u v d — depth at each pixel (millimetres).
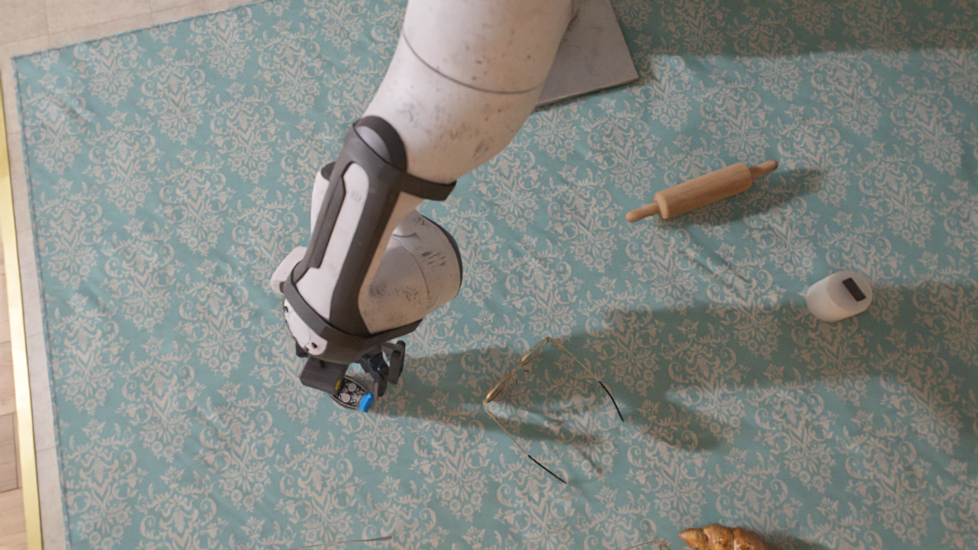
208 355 907
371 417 885
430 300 634
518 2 400
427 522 851
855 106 1005
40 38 1981
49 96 1009
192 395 893
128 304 926
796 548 843
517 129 495
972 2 1051
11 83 1942
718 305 925
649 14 1047
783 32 1038
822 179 974
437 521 851
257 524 851
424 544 844
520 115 476
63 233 953
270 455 873
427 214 960
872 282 934
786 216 959
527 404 890
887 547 844
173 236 952
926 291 930
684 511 855
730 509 855
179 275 937
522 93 455
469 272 938
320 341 573
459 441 877
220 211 961
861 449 875
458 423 883
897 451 874
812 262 941
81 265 940
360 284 539
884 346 910
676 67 1022
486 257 943
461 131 461
